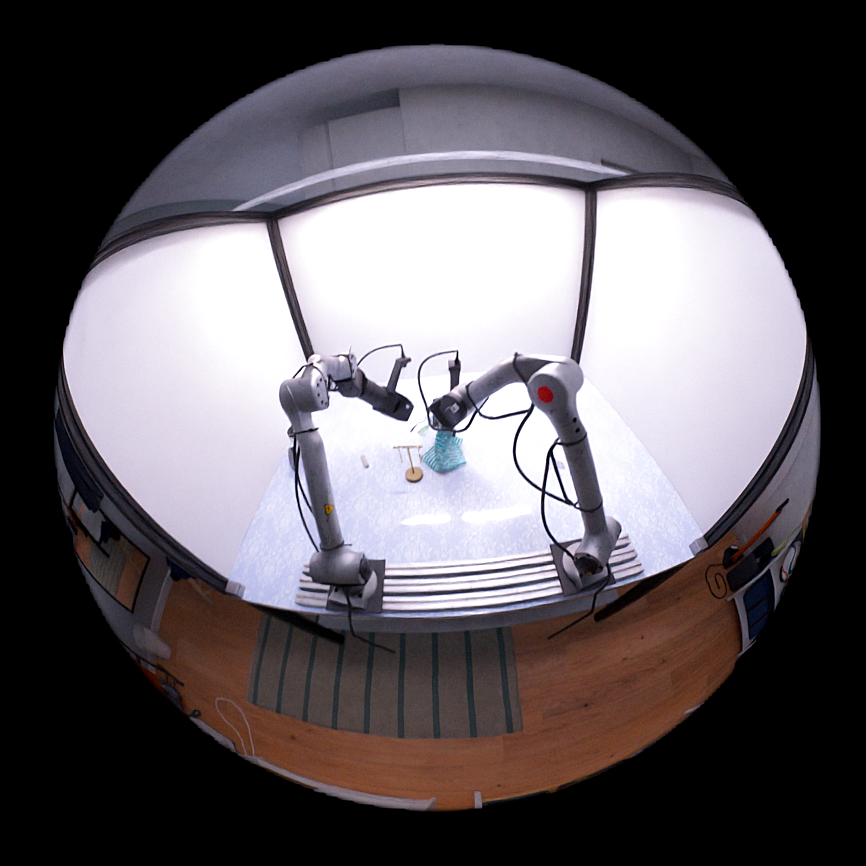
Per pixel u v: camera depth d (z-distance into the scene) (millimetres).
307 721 704
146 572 1009
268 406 906
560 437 392
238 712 636
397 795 370
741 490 393
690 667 611
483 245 961
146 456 386
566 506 693
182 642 882
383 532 693
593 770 313
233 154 846
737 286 325
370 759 577
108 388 280
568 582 498
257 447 823
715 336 449
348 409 1195
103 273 184
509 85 631
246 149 872
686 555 493
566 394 334
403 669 963
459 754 608
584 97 555
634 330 799
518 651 986
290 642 1045
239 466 720
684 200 369
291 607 525
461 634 1085
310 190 1074
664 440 712
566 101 661
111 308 252
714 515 482
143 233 254
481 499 750
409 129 878
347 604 488
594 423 954
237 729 524
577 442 375
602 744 475
